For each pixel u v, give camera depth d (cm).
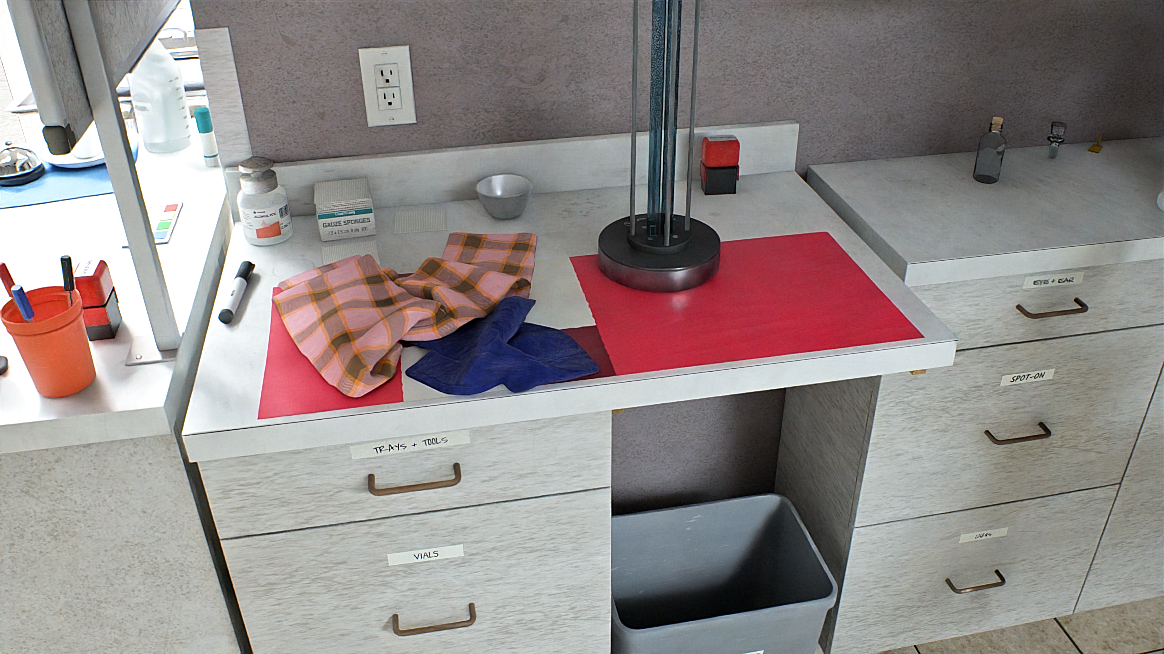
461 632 125.0
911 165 157.9
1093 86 161.2
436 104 141.6
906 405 144.9
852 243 134.2
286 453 105.5
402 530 114.3
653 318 117.5
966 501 158.6
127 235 104.4
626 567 171.8
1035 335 142.8
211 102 134.9
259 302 122.4
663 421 180.3
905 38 150.3
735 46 145.8
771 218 141.3
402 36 135.6
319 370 108.2
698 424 182.3
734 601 180.9
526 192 139.4
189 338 118.6
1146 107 165.4
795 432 177.5
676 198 147.7
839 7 145.7
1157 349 149.5
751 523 172.6
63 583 114.5
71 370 104.1
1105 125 165.7
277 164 140.6
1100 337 145.7
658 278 121.7
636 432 180.4
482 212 144.3
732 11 142.9
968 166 157.4
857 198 147.0
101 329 114.5
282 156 141.1
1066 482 161.3
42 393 104.9
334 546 113.6
